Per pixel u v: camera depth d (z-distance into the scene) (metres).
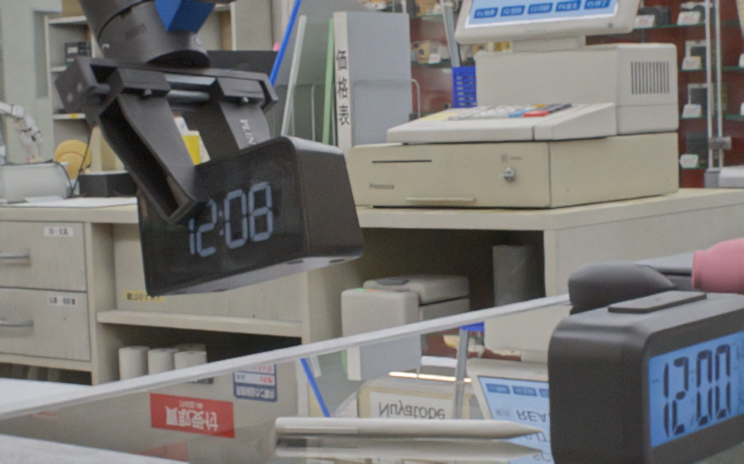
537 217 2.601
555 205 2.670
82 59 0.925
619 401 0.714
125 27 0.970
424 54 7.011
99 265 3.305
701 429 0.760
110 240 3.326
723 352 0.779
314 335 2.944
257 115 1.007
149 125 0.933
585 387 0.723
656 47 2.898
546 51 2.894
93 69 0.934
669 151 2.944
